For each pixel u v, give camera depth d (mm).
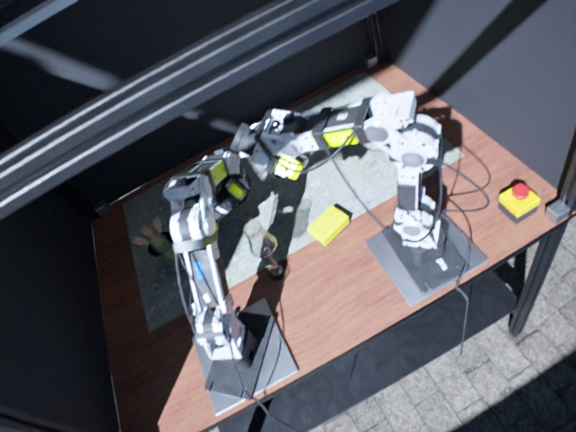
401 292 982
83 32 1111
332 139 750
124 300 1237
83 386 951
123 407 1027
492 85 1049
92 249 1394
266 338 1006
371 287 1023
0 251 915
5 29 604
